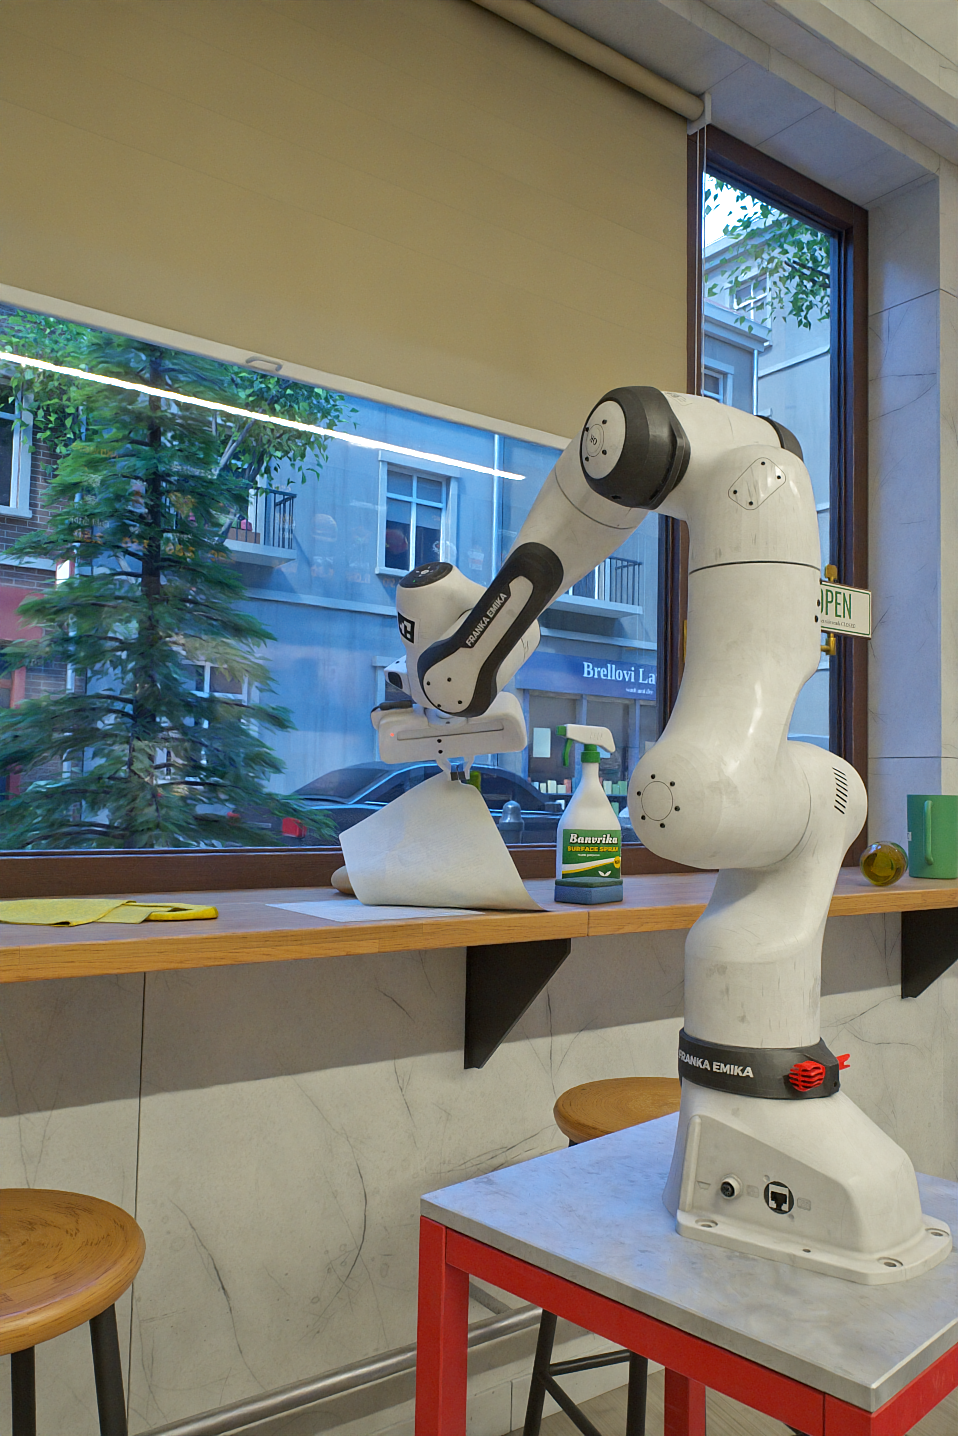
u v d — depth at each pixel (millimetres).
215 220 1647
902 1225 800
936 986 2416
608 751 1783
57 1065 1315
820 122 2349
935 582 2495
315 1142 1512
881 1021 2292
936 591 2491
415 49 1881
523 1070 1730
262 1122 1467
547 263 2036
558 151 2065
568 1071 1785
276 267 1704
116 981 1360
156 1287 1375
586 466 979
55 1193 1081
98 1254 943
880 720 2592
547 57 2061
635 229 2179
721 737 840
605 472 955
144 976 1383
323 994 1528
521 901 1406
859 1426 629
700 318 2321
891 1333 688
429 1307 889
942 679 2473
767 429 995
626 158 2173
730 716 851
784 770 856
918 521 2538
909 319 2585
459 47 1937
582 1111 1400
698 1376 709
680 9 2035
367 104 1818
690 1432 1112
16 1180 1283
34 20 1503
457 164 1922
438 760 1482
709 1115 854
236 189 1669
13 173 1477
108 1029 1352
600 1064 1826
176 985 1404
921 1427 1718
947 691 2483
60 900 1277
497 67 1987
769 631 871
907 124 2429
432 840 1474
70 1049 1325
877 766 2592
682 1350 718
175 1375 1386
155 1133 1382
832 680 2636
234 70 1677
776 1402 669
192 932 1156
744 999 857
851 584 2607
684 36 2092
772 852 870
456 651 1218
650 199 2207
